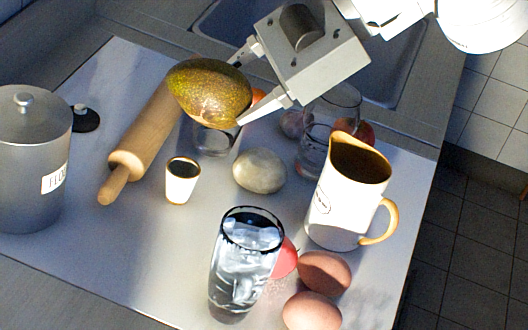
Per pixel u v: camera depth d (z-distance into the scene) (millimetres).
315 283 1093
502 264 2684
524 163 2925
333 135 1169
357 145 1182
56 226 1102
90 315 1004
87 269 1058
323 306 1031
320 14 889
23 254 1051
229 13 1795
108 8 1555
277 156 1262
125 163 1173
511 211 2916
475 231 2780
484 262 2669
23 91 1012
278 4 1932
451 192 2916
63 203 1137
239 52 942
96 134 1267
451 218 2802
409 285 1342
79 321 994
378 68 1944
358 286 1154
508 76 2761
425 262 2600
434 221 2768
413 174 1389
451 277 2576
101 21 1514
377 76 1957
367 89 1983
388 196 1326
